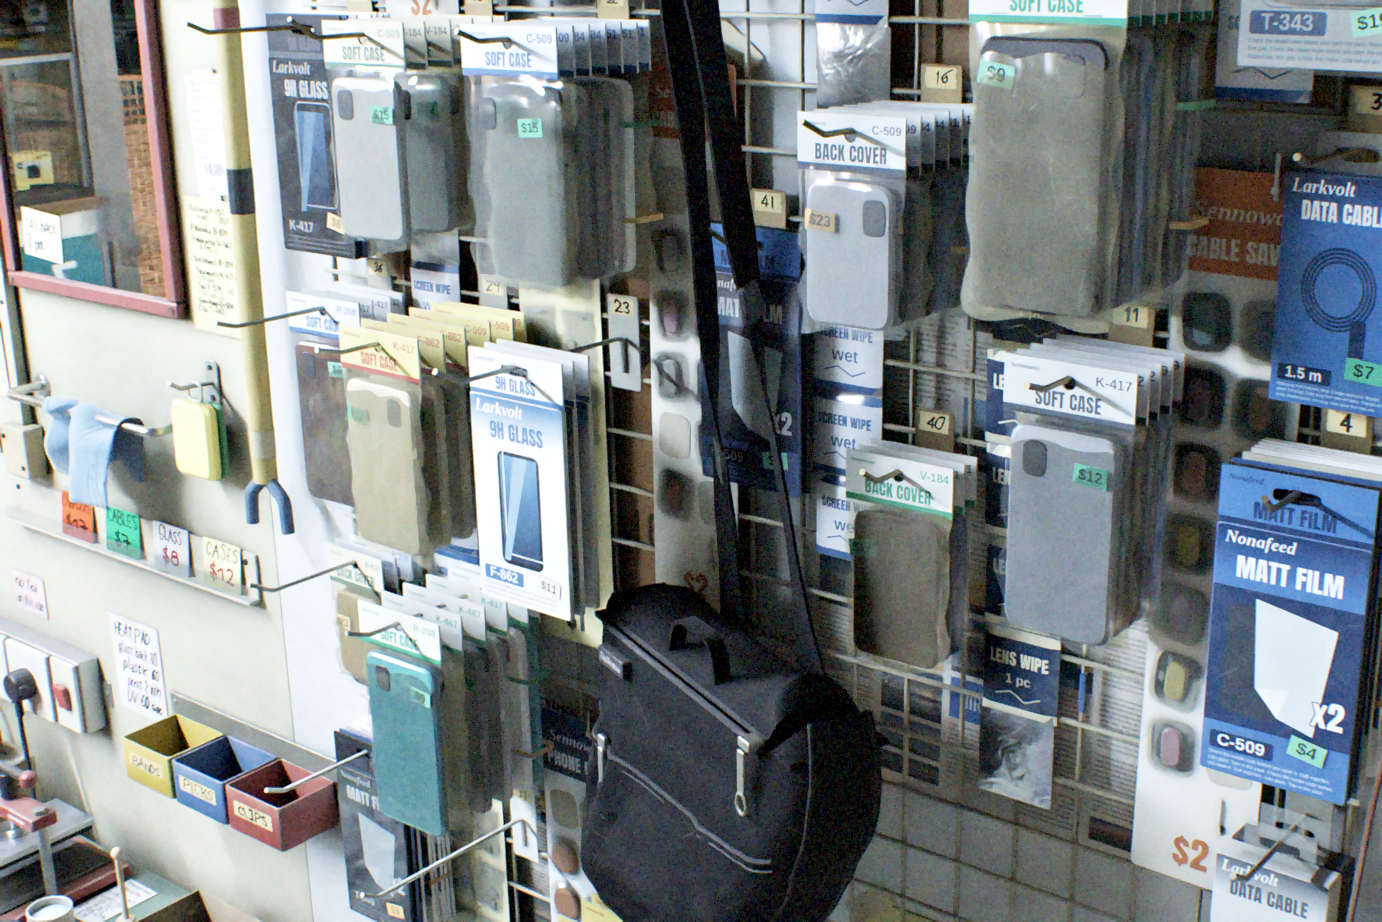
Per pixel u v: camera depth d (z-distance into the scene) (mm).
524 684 1448
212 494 1759
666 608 1262
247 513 1661
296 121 1407
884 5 1117
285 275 1599
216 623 1814
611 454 1376
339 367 1439
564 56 1173
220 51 1515
